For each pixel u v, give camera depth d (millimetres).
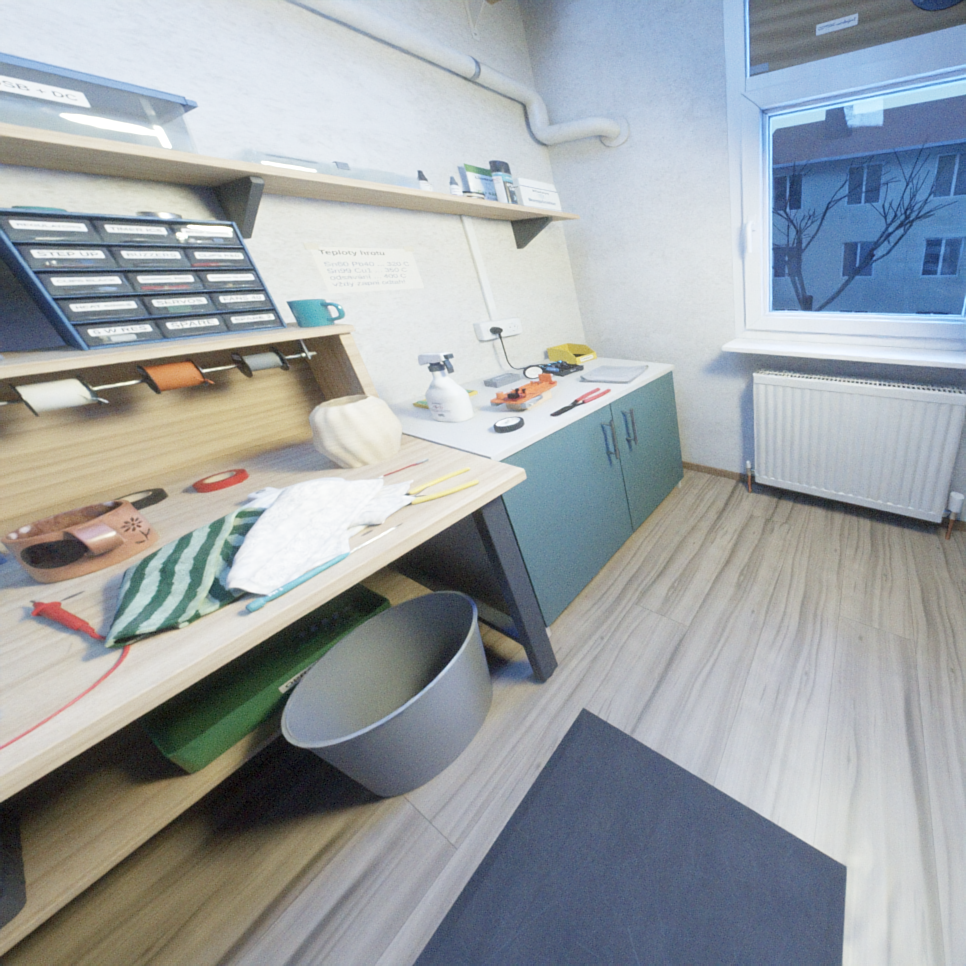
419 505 573
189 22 680
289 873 585
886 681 830
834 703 791
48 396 493
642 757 710
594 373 1233
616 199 1374
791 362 1324
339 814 647
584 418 966
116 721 313
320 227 864
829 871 571
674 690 823
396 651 792
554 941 517
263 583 418
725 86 1091
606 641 936
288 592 421
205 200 714
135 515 490
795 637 933
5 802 552
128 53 629
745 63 1052
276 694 676
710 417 1567
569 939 518
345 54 875
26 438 573
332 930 533
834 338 1229
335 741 559
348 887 570
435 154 1069
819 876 566
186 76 682
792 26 991
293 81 804
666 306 1455
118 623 369
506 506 774
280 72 786
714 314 1381
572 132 1243
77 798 575
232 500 599
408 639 806
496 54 1203
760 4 1002
